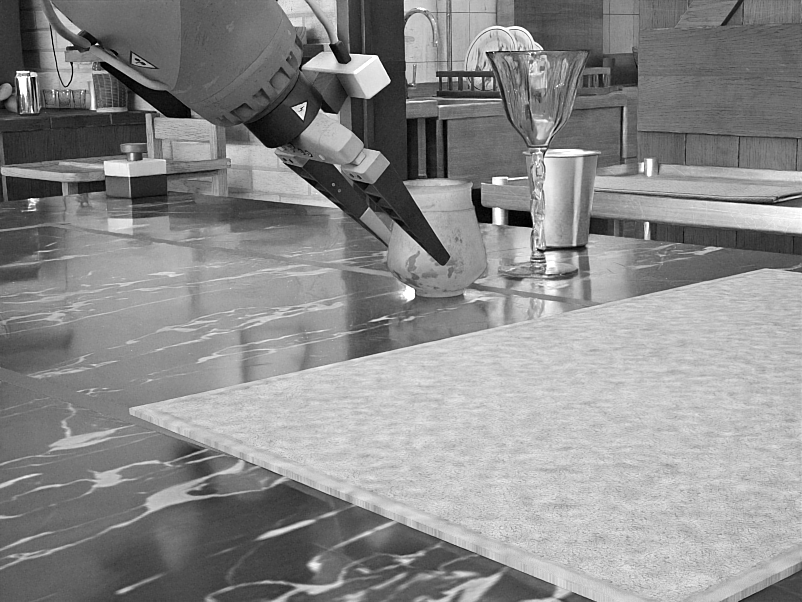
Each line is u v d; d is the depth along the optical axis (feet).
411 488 1.950
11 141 11.420
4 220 5.466
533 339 2.940
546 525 1.787
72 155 11.872
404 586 1.625
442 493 1.926
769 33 7.348
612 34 20.219
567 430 2.232
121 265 4.204
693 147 7.985
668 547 1.700
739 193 6.181
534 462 2.062
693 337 2.926
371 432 2.245
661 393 2.458
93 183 12.067
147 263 4.234
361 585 1.630
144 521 1.873
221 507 1.924
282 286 3.758
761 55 7.413
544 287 3.652
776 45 7.321
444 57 17.559
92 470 2.111
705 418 2.286
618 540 1.728
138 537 1.811
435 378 2.608
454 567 1.681
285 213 5.497
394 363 2.741
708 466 2.024
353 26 10.403
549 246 4.345
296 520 1.863
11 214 5.675
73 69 13.486
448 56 17.317
